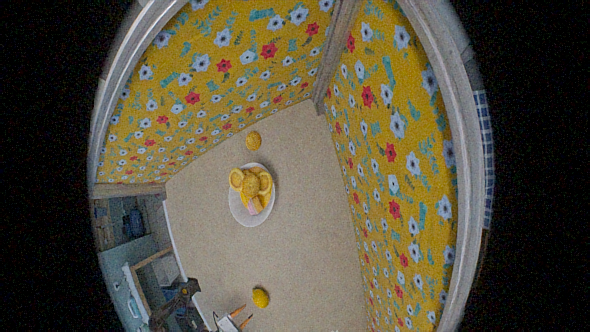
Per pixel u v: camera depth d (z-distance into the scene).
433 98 0.108
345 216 0.604
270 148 0.612
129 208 1.159
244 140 0.613
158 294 1.005
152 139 0.277
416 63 0.118
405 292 0.231
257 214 0.520
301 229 0.602
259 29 0.217
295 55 0.331
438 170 0.127
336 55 0.324
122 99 0.103
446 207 0.113
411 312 0.191
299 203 0.605
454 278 0.062
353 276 0.594
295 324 0.585
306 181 0.608
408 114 0.172
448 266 0.096
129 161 0.241
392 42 0.147
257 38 0.236
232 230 0.601
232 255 0.597
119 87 0.067
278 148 0.612
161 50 0.122
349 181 0.538
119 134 0.142
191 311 1.236
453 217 0.096
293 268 0.597
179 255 0.594
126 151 0.202
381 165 0.299
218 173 0.609
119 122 0.124
